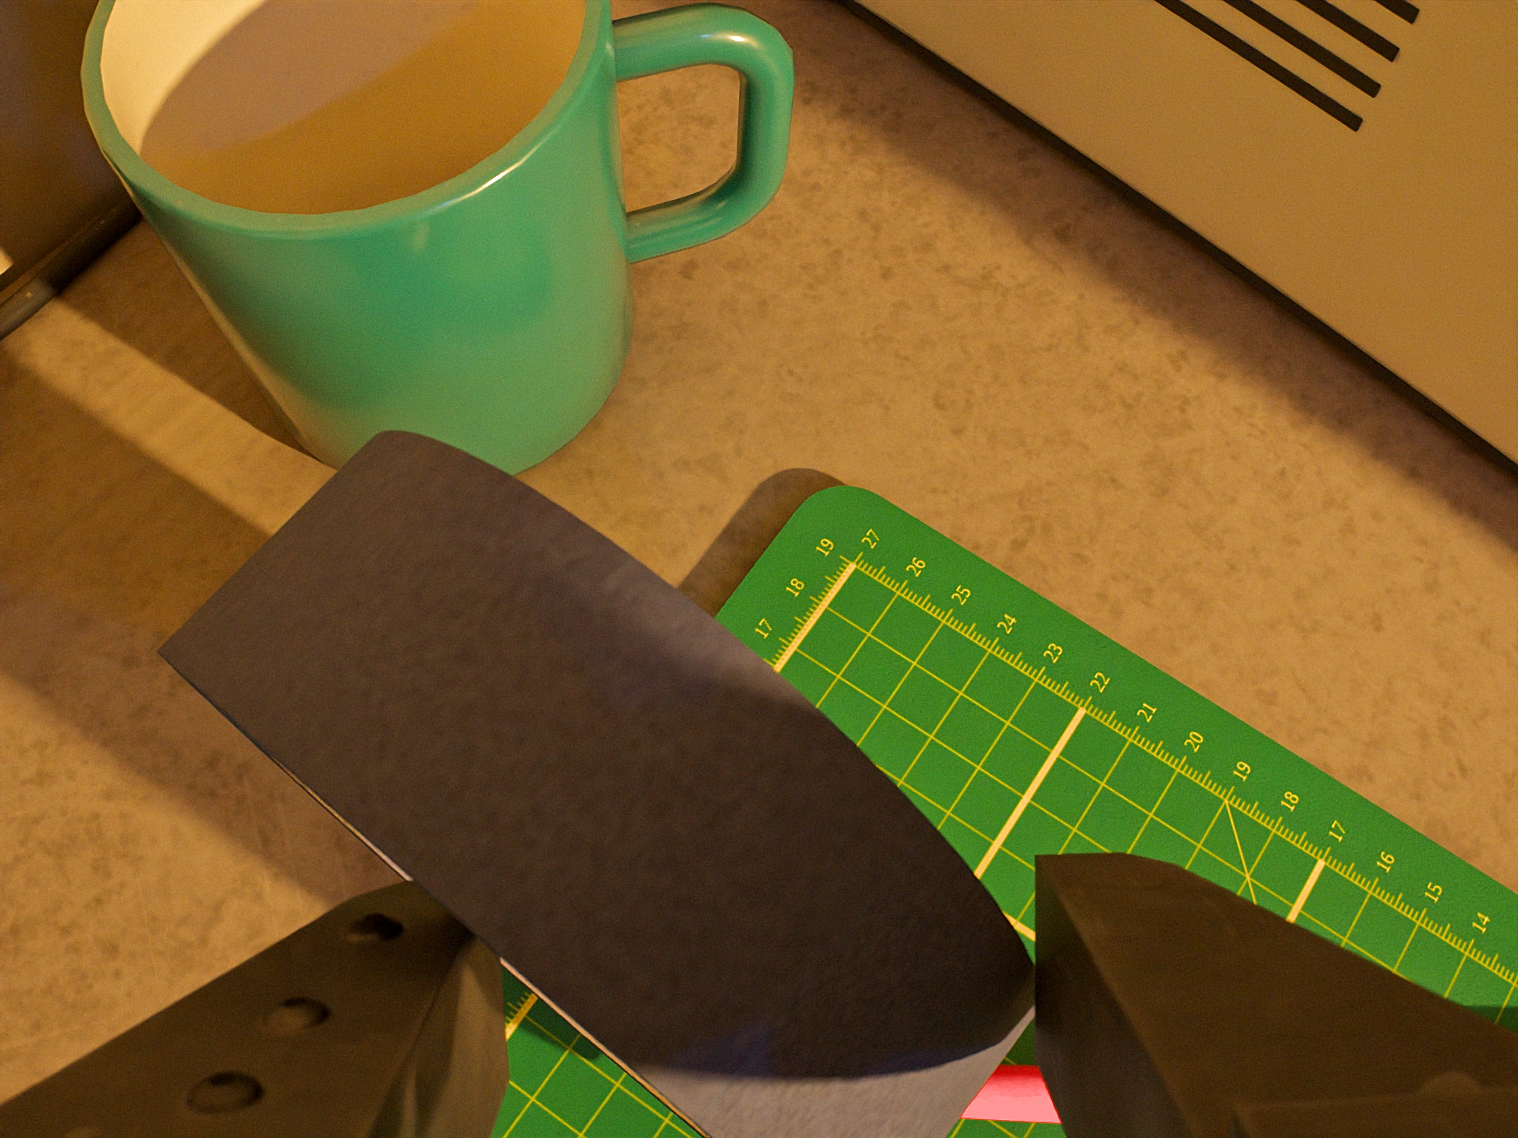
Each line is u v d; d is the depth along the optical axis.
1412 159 0.247
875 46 0.336
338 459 0.277
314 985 0.138
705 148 0.324
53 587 0.282
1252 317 0.306
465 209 0.209
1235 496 0.289
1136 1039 0.122
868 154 0.323
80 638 0.277
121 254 0.313
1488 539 0.286
